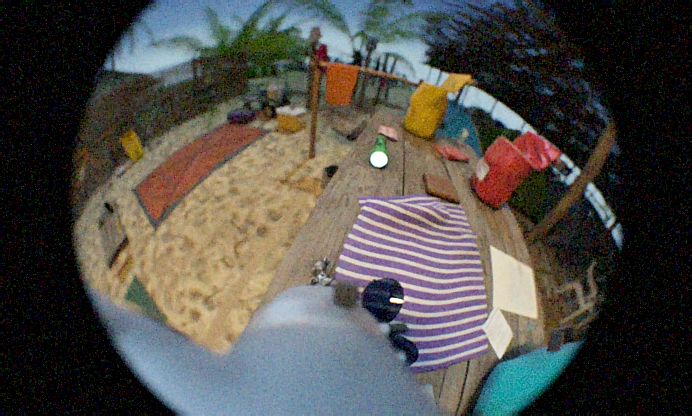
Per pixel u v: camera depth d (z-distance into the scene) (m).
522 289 0.208
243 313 0.633
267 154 1.681
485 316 0.176
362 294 0.191
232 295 0.680
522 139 0.335
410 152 0.560
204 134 1.877
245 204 1.162
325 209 0.310
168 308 0.435
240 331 0.553
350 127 2.573
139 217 0.718
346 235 0.277
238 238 0.951
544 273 0.971
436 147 0.646
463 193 0.441
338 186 0.362
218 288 0.680
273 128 2.185
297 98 3.577
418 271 0.243
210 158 1.448
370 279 0.226
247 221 1.060
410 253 0.267
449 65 4.894
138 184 0.904
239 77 3.402
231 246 0.896
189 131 1.946
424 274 0.240
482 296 0.207
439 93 0.512
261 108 2.881
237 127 2.081
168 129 1.881
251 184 1.315
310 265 0.228
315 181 1.480
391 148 0.550
